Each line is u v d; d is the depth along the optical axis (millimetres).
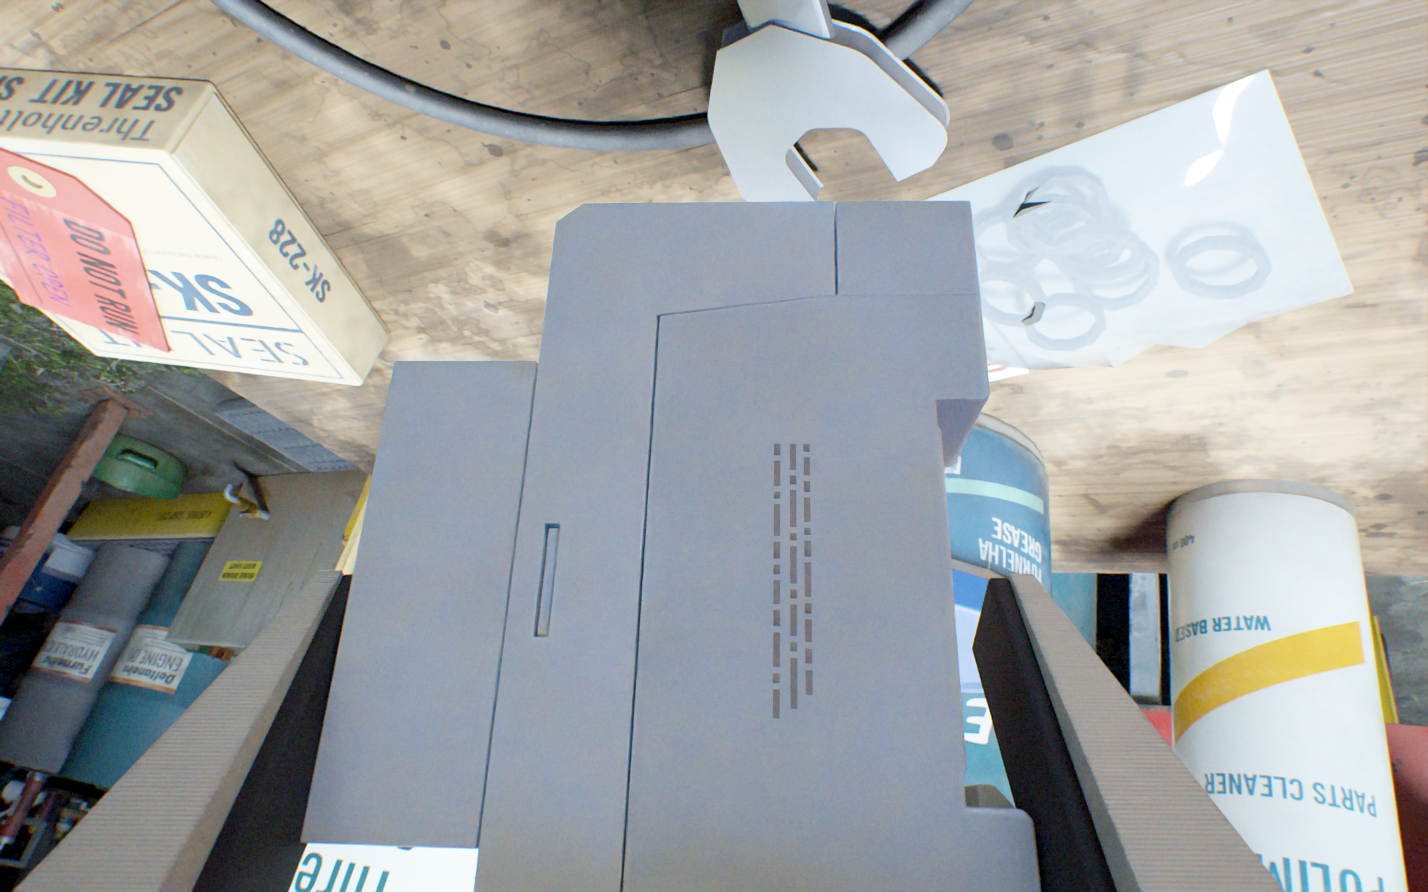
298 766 75
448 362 92
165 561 3784
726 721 77
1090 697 73
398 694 79
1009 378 316
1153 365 293
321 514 2925
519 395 90
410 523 85
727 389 89
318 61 243
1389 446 305
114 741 3106
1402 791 1164
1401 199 218
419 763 77
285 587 2815
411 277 340
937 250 94
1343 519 332
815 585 81
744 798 74
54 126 265
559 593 82
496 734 77
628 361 91
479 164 276
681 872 72
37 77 278
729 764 75
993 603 85
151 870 61
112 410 2855
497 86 247
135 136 258
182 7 246
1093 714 72
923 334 91
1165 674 3100
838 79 204
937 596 80
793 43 199
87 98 270
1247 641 313
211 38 253
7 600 2583
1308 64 193
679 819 74
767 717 77
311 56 243
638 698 78
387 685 79
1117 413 321
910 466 85
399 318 369
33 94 274
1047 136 224
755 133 224
